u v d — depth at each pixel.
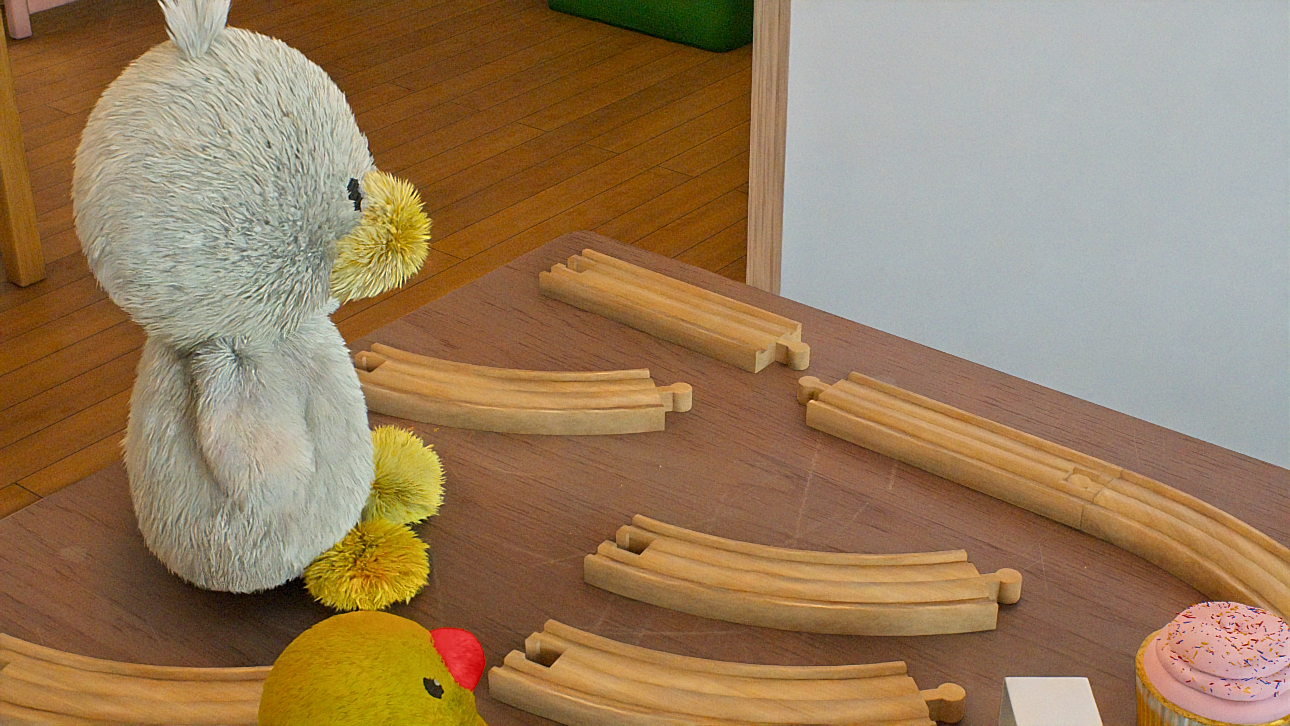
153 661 0.740
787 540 0.814
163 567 0.796
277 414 0.707
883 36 1.043
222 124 0.671
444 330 0.984
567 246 1.073
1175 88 1.053
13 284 1.975
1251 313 1.120
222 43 0.695
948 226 1.098
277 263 0.686
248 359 0.704
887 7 1.035
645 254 1.064
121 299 0.702
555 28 2.692
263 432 0.701
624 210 2.139
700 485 0.852
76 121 2.378
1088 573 0.792
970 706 0.716
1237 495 0.845
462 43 2.636
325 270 0.707
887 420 0.879
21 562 0.800
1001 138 1.071
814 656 0.743
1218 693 0.657
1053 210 1.091
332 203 0.701
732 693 0.704
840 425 0.886
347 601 0.762
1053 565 0.797
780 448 0.881
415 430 0.895
